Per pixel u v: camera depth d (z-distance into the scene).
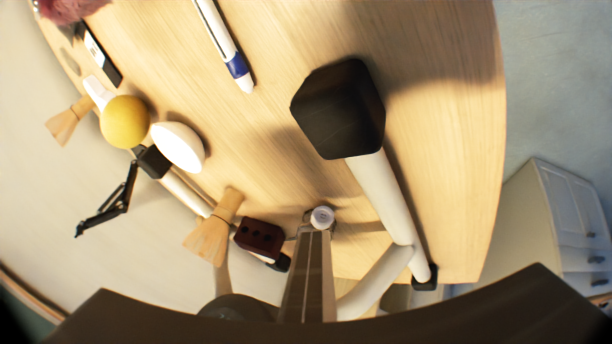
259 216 0.374
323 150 0.140
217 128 0.234
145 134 0.243
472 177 0.170
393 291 0.992
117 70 0.221
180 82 0.202
